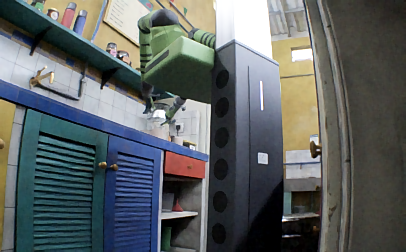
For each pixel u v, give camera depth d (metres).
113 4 1.991
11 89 0.718
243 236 0.695
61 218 0.890
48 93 1.442
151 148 1.469
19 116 0.765
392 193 0.188
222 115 0.793
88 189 1.044
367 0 0.231
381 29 0.219
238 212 0.696
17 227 0.693
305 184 4.846
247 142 0.760
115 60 1.728
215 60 0.868
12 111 0.724
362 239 0.192
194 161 1.936
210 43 1.370
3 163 0.680
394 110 0.201
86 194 1.019
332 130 0.269
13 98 0.726
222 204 0.729
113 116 1.994
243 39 0.857
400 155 0.191
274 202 0.799
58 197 0.884
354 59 0.229
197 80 0.960
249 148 0.761
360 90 0.222
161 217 1.586
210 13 4.082
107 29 1.958
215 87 0.844
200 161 2.027
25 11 1.090
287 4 5.544
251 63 0.834
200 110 2.329
